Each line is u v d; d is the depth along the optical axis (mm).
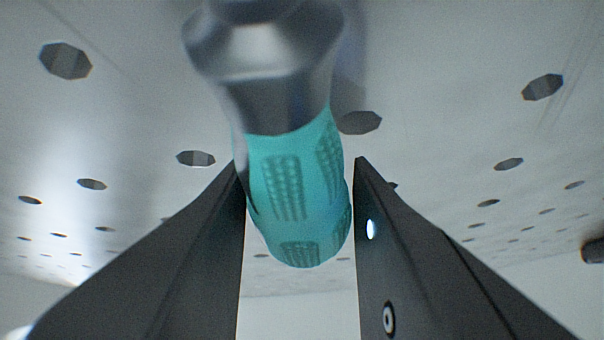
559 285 465
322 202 74
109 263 52
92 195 129
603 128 97
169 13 54
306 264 102
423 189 140
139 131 88
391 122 91
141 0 51
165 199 136
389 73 73
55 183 116
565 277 466
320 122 56
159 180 118
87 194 128
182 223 64
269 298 626
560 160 121
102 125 84
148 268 52
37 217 156
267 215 77
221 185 80
